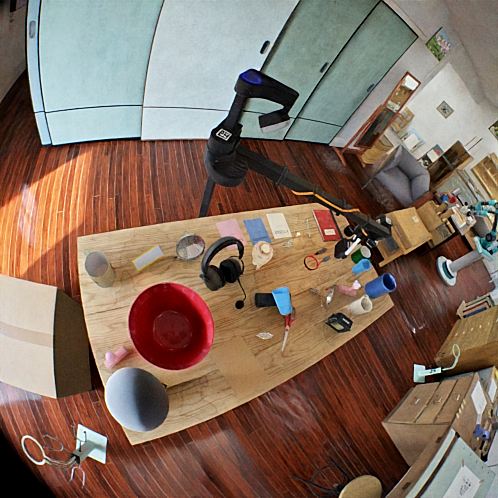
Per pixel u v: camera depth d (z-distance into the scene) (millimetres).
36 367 291
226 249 964
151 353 519
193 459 732
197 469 695
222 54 1482
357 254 1316
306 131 3016
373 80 2637
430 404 1373
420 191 3018
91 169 1291
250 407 1151
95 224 1161
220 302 822
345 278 1252
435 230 3419
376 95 2970
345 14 1605
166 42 1125
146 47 1074
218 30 1273
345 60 2176
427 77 2976
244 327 819
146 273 703
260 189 2281
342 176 3262
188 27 1122
